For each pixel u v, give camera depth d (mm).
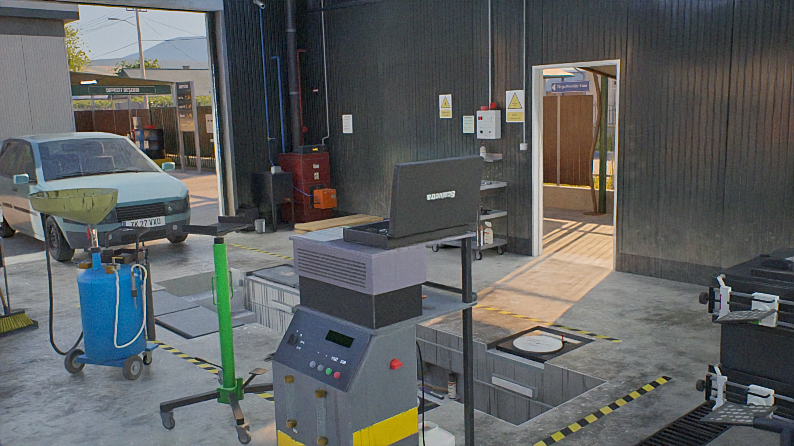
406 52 9356
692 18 6544
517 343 5364
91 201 4672
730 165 6464
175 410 4384
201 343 5602
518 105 8101
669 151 6867
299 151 10535
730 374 3125
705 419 2881
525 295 6651
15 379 4998
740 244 6493
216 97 10312
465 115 8736
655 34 6820
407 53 9344
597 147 25135
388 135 9837
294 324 2874
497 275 7432
